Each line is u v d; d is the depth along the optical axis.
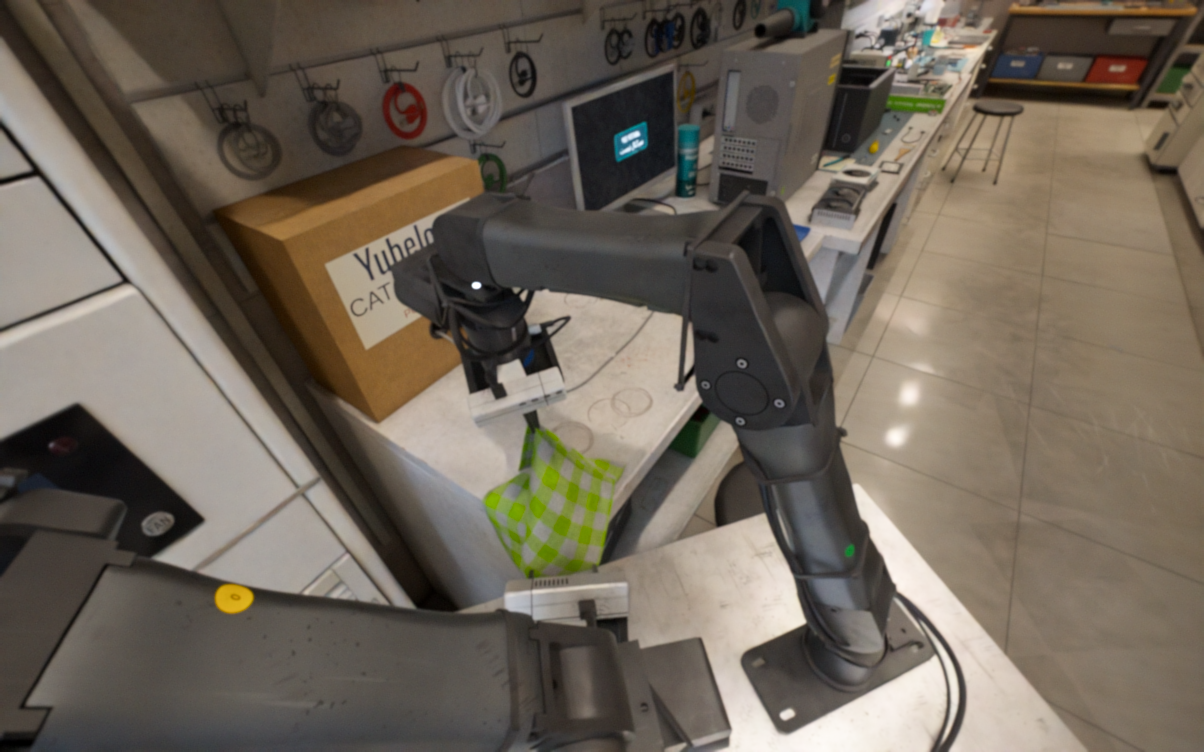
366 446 0.941
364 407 0.840
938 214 3.320
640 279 0.306
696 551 0.596
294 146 0.770
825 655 0.459
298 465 0.631
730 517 0.969
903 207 2.607
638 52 1.386
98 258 0.420
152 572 0.166
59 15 0.551
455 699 0.204
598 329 1.019
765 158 1.291
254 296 0.816
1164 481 1.685
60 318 0.407
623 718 0.244
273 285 0.742
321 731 0.173
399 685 0.194
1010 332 2.333
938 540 1.565
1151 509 1.609
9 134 0.370
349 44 0.783
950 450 1.830
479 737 0.206
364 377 0.787
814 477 0.328
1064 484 1.696
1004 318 2.415
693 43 1.536
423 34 0.873
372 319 0.761
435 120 0.951
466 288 0.412
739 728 0.460
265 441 0.587
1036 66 5.087
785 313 0.304
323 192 0.738
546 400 0.462
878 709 0.466
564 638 0.254
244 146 0.718
